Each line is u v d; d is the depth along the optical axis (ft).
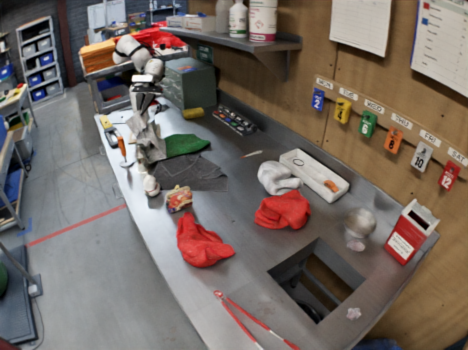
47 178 7.836
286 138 3.975
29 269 4.880
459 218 1.926
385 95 2.353
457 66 1.439
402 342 2.927
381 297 2.042
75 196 7.166
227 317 2.004
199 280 2.298
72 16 13.620
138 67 3.538
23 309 3.813
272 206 2.765
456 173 1.763
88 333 3.949
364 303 2.021
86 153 9.061
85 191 7.364
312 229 2.783
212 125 4.619
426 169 2.193
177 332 4.267
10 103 7.768
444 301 2.188
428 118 1.999
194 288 2.227
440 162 1.972
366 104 2.552
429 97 1.907
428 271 2.401
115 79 10.994
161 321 4.429
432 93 1.861
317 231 2.758
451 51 1.429
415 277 2.601
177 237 2.576
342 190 3.097
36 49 12.757
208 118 4.839
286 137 3.966
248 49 2.783
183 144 3.959
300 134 3.744
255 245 2.630
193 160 3.698
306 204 2.773
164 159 3.731
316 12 2.616
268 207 2.783
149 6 16.732
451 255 2.071
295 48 3.015
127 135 4.393
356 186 3.100
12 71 12.362
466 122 1.627
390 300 1.913
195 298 2.145
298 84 3.398
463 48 1.307
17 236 5.645
